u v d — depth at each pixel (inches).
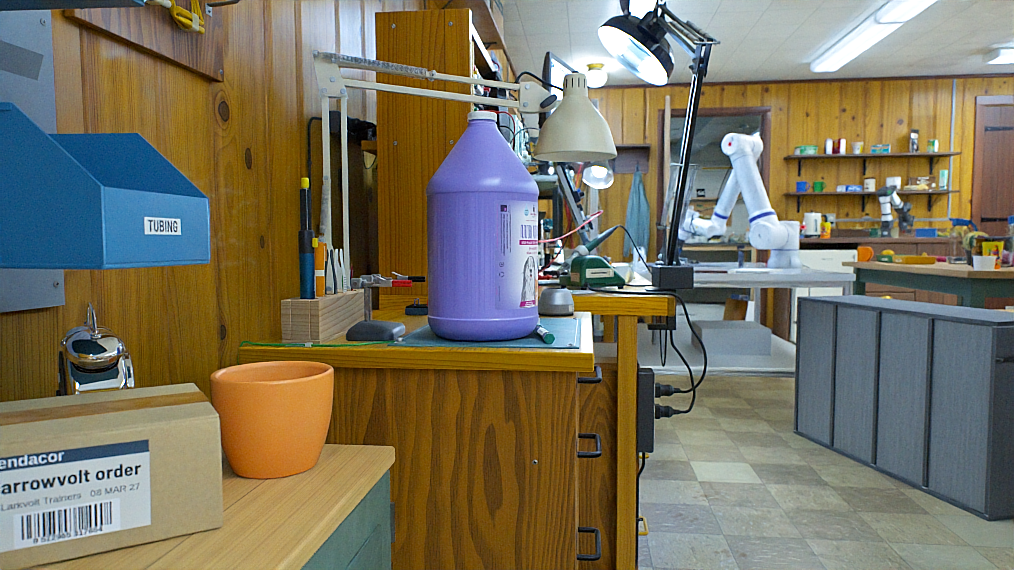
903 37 188.38
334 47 65.99
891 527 81.79
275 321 54.05
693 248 367.17
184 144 41.53
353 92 71.44
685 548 76.28
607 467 57.95
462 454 33.54
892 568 71.55
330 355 33.47
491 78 66.54
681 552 75.30
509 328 34.48
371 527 27.76
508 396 33.08
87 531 19.75
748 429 124.53
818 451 111.39
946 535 79.55
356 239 72.57
